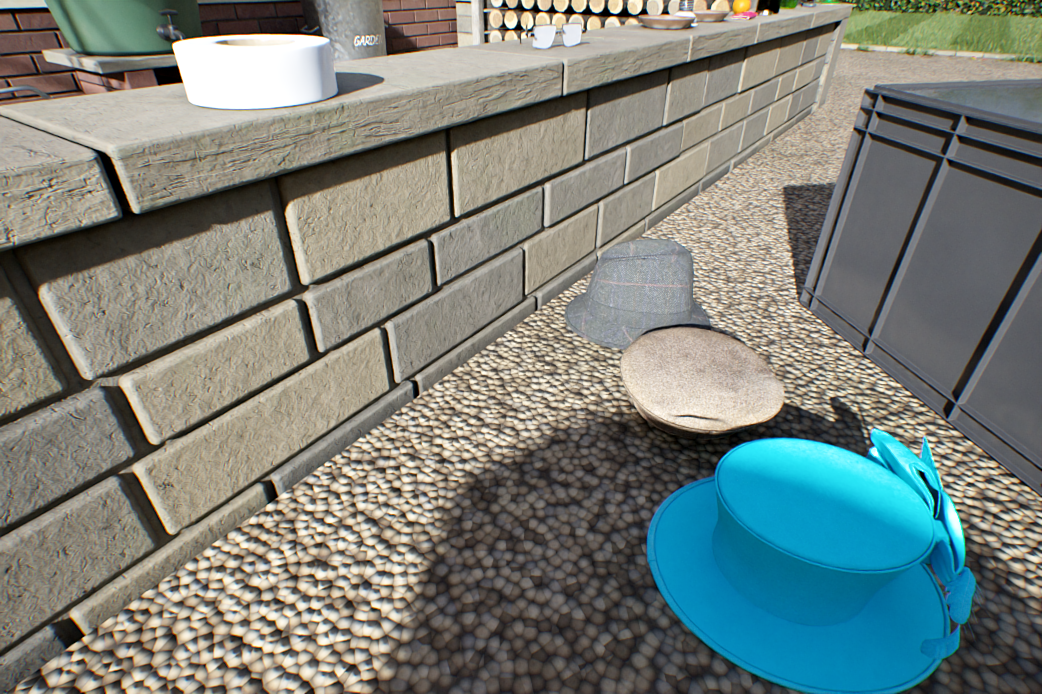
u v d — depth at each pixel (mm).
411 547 682
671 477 781
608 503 742
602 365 1000
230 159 536
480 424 868
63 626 590
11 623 538
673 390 812
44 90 2305
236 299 618
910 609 616
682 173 1632
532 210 1049
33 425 499
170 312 564
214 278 590
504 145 911
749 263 1355
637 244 1076
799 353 1038
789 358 1024
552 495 752
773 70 2059
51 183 432
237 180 549
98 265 499
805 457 650
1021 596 636
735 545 607
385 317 819
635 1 2685
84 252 487
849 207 1031
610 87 1132
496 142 892
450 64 856
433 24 3819
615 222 1363
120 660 567
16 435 491
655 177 1493
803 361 1017
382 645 582
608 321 1057
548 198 1079
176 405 598
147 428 583
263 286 640
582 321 1086
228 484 689
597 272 1061
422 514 724
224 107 571
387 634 592
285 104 581
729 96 1766
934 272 877
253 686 548
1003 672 567
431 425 864
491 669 564
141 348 552
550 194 1077
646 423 874
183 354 589
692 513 723
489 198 925
